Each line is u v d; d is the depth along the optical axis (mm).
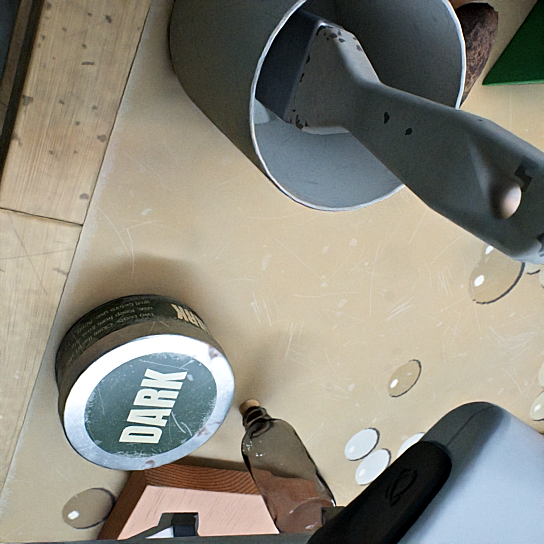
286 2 219
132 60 312
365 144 208
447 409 554
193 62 280
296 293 425
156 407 371
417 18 263
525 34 377
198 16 274
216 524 482
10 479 419
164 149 340
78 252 353
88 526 468
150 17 304
